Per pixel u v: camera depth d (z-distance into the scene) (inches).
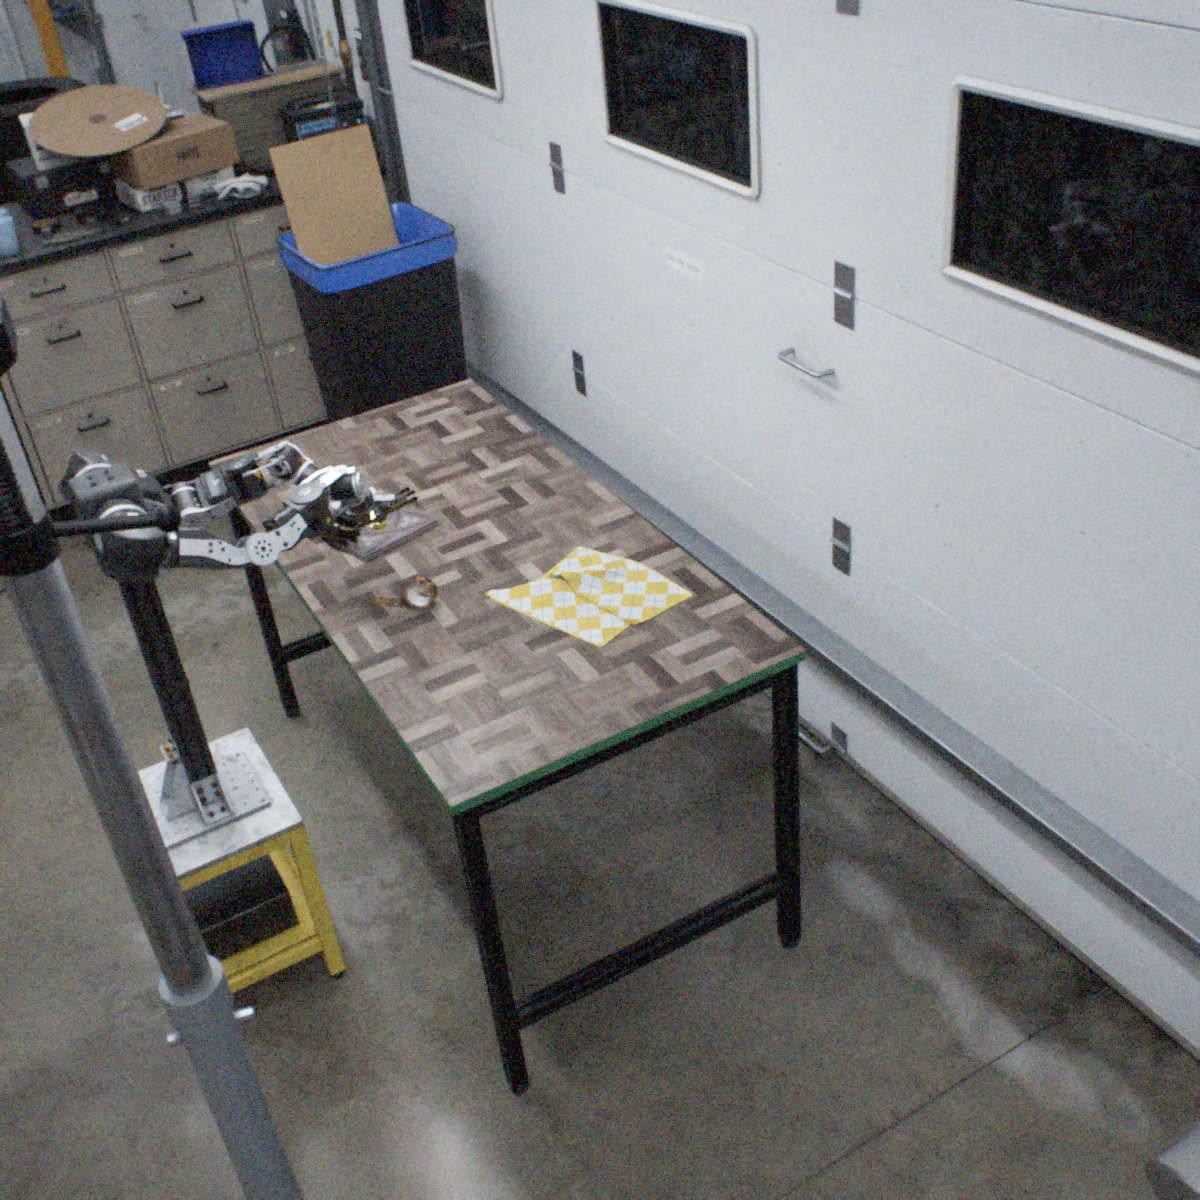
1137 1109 100.86
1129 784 98.83
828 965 114.64
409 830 133.23
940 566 109.47
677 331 133.38
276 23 208.80
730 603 104.75
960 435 101.60
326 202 165.68
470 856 92.27
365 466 129.36
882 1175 98.47
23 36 374.37
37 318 174.82
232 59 191.04
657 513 150.25
